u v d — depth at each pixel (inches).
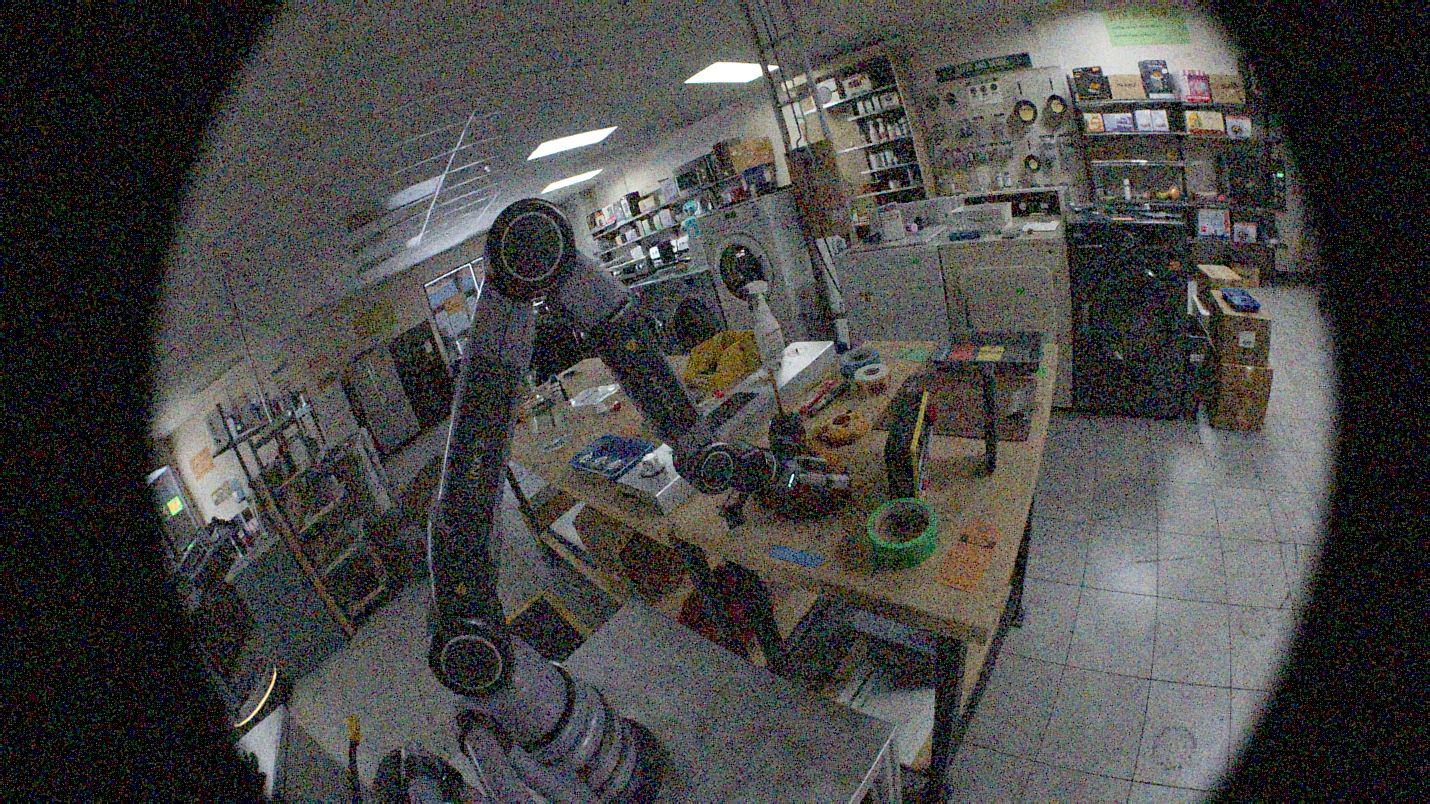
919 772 31.31
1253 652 21.88
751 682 24.53
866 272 101.87
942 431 30.79
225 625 73.06
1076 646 40.47
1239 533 35.24
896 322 102.60
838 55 178.63
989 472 25.34
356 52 43.66
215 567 82.66
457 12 53.48
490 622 13.59
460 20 56.65
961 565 20.22
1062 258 69.68
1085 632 41.31
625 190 328.71
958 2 114.82
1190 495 47.06
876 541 22.13
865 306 106.18
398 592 97.12
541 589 86.51
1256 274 81.68
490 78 89.17
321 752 19.10
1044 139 137.75
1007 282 79.32
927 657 36.89
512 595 86.68
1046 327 77.10
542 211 13.08
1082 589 46.88
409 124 85.24
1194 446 54.13
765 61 104.62
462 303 316.74
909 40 155.57
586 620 75.18
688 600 56.35
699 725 22.54
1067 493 63.14
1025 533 43.10
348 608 85.49
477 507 13.25
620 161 294.46
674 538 34.22
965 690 37.00
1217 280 55.28
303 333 212.20
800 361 50.94
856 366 42.88
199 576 68.36
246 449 174.96
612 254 377.46
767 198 112.55
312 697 58.96
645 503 38.45
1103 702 32.15
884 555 21.91
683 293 147.72
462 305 316.92
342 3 30.19
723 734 21.63
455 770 6.22
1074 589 47.63
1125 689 31.59
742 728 21.73
